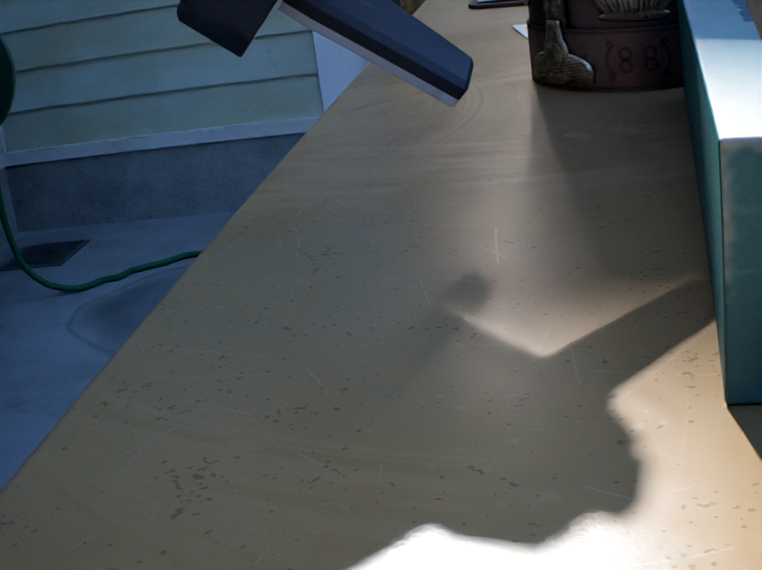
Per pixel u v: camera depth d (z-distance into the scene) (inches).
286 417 8.87
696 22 12.10
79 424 9.19
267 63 118.82
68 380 86.42
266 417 8.91
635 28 18.05
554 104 18.18
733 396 8.03
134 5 118.34
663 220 12.14
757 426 7.74
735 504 6.88
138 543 7.36
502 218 12.89
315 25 12.91
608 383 8.70
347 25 12.88
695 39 11.10
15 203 128.49
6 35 121.88
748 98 8.38
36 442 76.79
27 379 87.60
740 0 13.47
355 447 8.27
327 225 13.48
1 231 125.67
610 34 18.21
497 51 23.70
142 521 7.62
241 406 9.15
